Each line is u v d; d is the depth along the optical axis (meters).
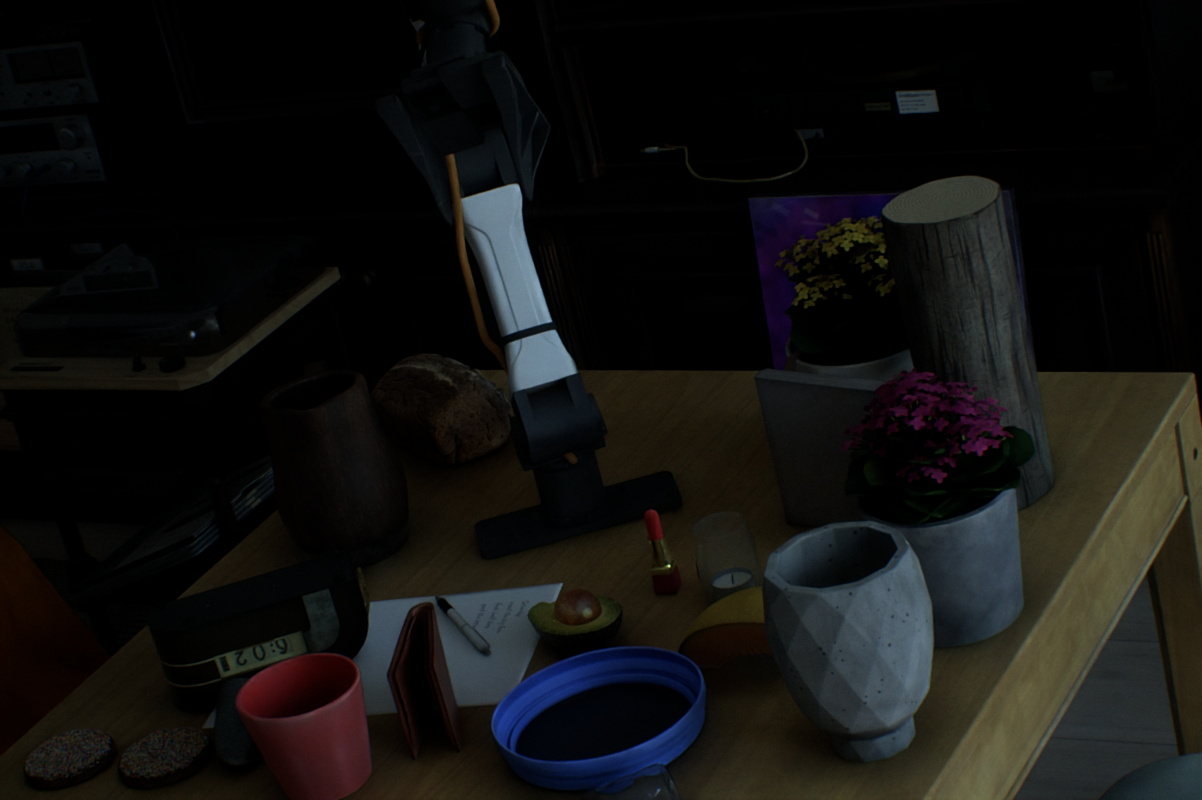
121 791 2.284
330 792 2.184
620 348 4.031
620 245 3.941
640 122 4.157
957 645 2.190
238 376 3.807
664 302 3.956
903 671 2.003
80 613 4.399
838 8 3.670
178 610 2.393
